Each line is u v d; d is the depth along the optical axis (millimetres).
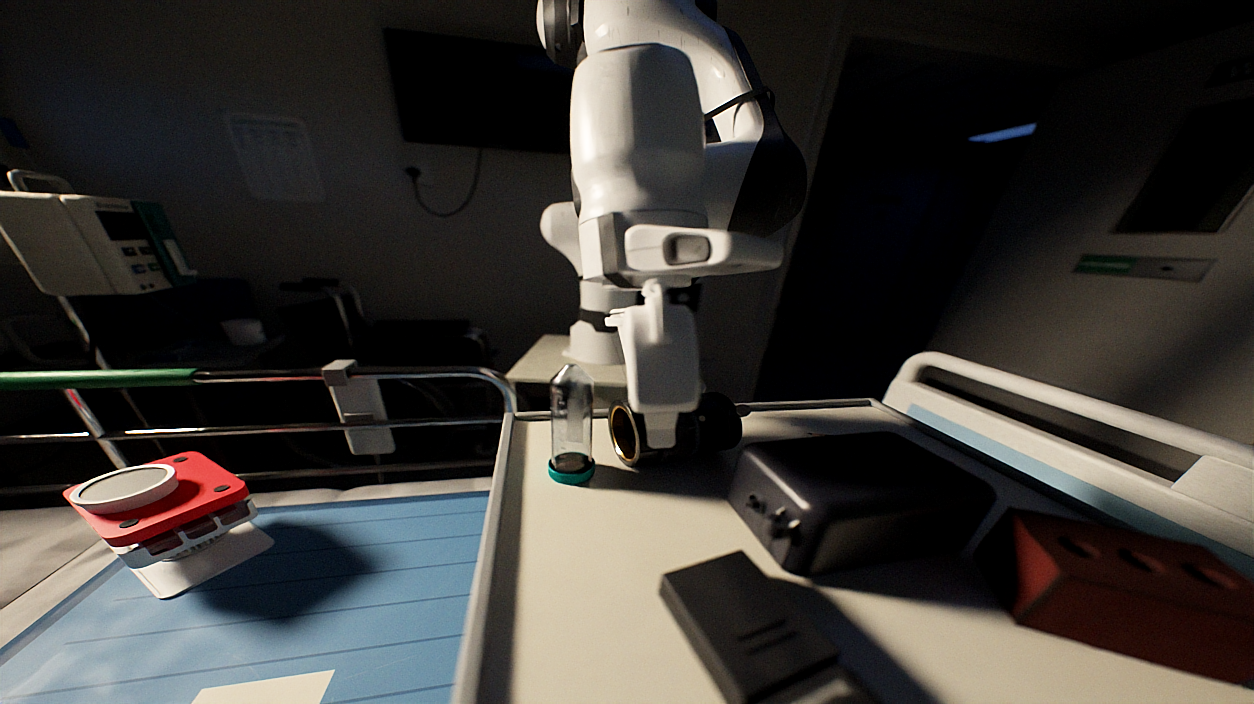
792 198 308
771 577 212
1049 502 286
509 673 161
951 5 1318
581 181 257
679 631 181
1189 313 1295
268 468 1537
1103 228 1484
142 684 343
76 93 1098
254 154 1229
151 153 1187
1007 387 579
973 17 1383
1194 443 414
